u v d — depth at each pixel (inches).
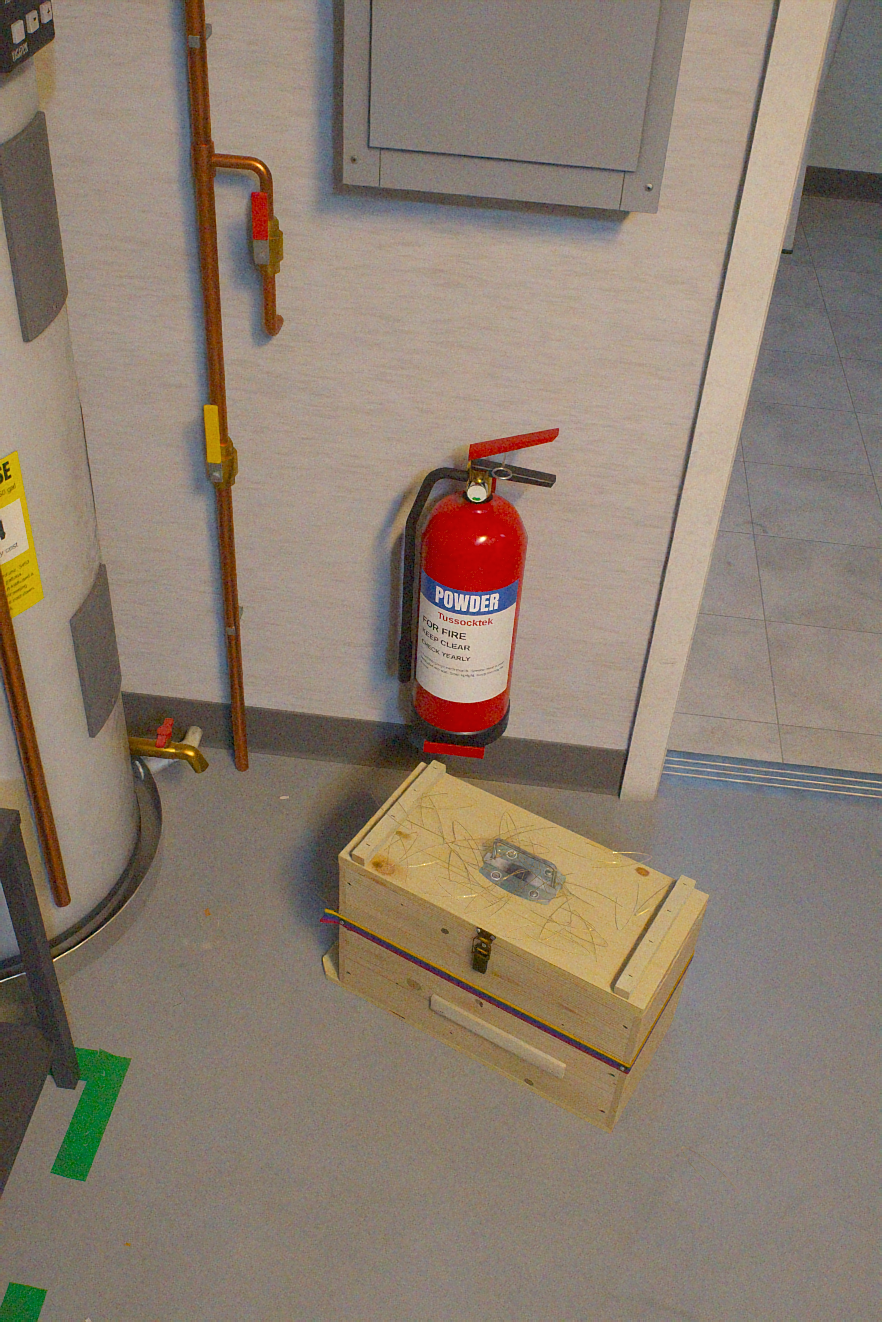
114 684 67.97
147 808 81.73
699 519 70.40
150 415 70.59
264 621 79.22
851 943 76.82
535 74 53.41
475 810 68.18
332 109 58.89
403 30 52.84
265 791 83.70
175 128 60.21
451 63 53.49
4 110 47.03
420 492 67.04
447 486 71.48
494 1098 67.69
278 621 79.10
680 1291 60.32
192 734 84.93
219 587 77.88
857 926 77.84
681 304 63.15
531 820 67.86
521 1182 64.16
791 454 120.35
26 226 49.78
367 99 55.12
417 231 62.24
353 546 74.83
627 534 72.21
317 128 59.53
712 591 103.12
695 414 66.94
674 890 63.93
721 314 62.59
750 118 57.10
